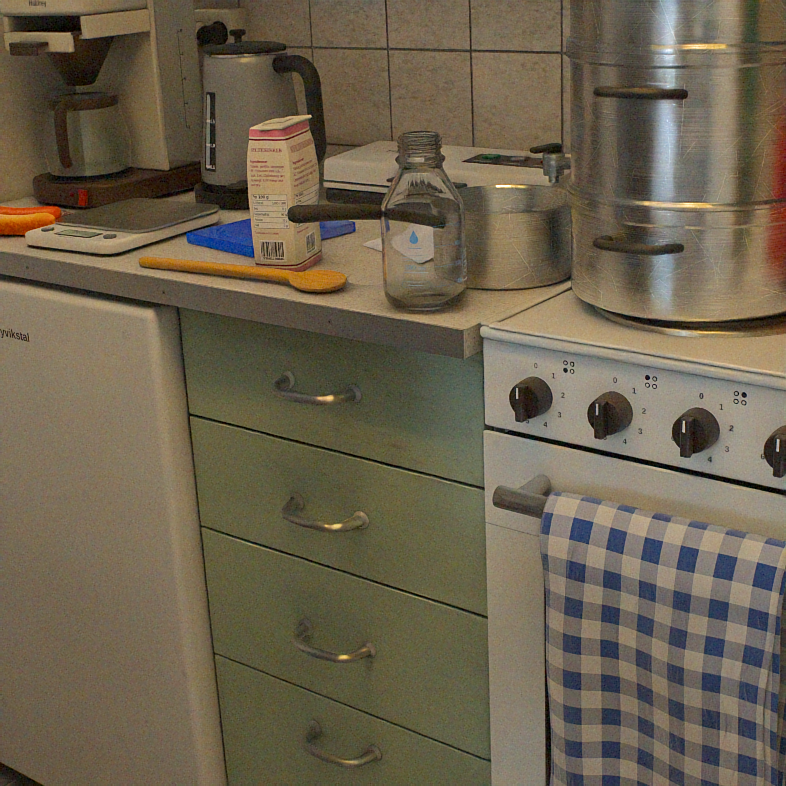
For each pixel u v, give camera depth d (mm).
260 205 1486
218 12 2112
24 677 1971
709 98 1150
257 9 2113
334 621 1567
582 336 1225
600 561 1177
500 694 1409
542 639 1350
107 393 1644
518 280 1396
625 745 1228
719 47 1131
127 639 1776
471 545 1400
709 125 1157
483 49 1880
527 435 1318
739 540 1108
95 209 1804
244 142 1855
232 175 1869
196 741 1751
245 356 1527
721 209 1177
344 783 1645
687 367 1157
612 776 1242
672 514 1211
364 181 1809
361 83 2030
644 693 1194
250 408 1548
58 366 1690
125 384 1617
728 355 1167
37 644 1921
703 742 1159
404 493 1437
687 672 1147
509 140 1898
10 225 1760
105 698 1852
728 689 1130
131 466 1658
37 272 1663
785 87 1154
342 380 1444
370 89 2023
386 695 1550
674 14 1135
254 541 1613
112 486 1695
